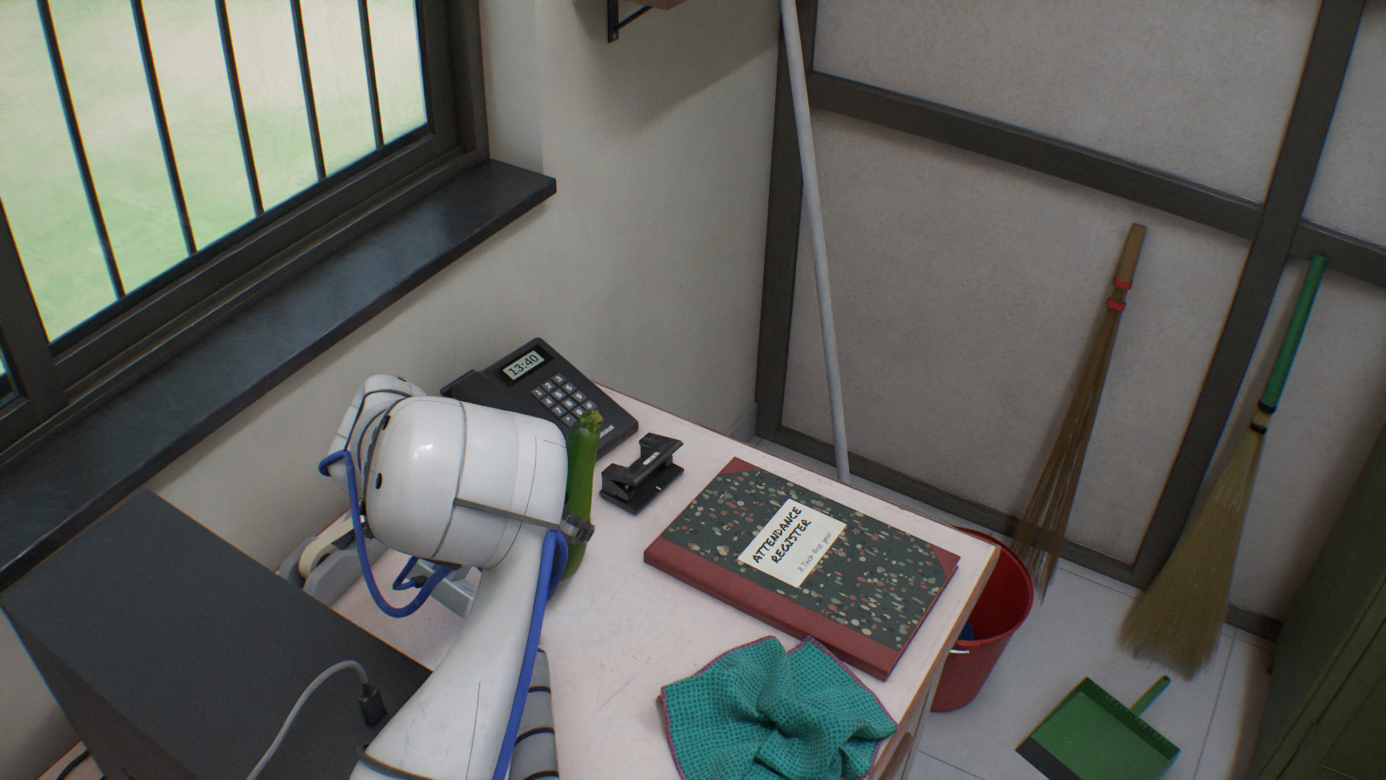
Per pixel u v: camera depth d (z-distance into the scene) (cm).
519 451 60.2
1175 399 205.6
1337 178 165.9
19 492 103.1
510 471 59.5
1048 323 213.0
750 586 129.3
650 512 141.6
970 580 133.0
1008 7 183.5
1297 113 162.2
